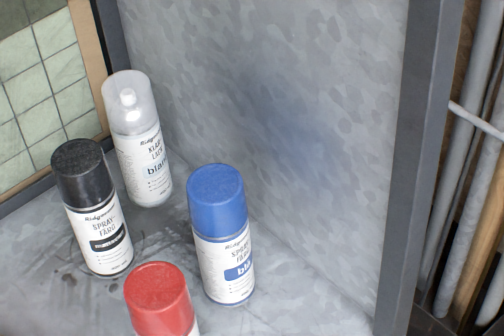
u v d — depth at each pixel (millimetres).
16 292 957
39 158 1051
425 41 551
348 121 719
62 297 949
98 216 876
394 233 729
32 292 956
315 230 896
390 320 833
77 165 834
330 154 777
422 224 719
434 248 1792
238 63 822
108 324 918
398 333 860
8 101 960
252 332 901
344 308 916
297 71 741
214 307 928
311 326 902
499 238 1554
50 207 1054
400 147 646
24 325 922
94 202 858
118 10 988
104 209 875
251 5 739
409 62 577
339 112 723
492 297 1654
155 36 946
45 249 1003
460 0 532
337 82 699
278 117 817
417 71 576
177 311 713
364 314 909
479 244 1644
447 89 596
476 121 1270
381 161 713
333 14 648
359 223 808
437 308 1835
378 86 654
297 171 852
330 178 804
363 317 906
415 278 793
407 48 570
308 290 938
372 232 797
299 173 851
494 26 1353
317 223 883
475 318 1850
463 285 1762
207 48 858
